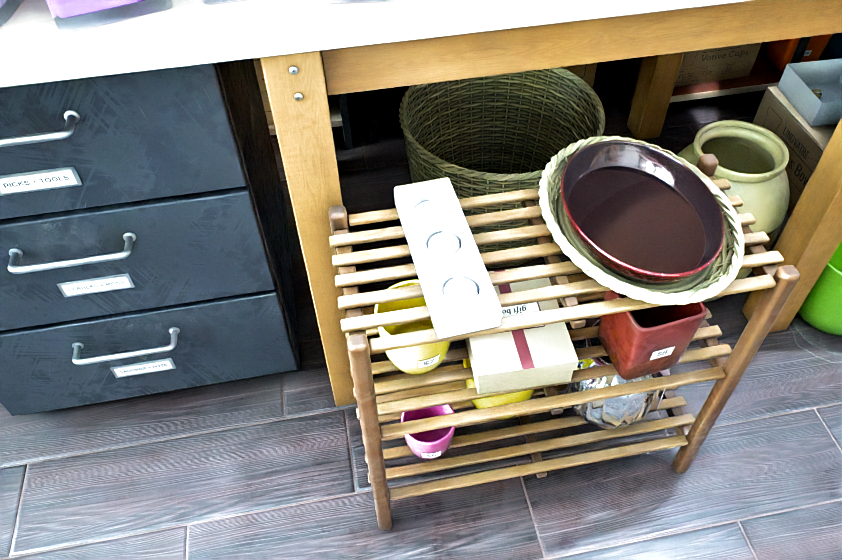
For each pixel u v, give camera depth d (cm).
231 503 117.3
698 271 78.5
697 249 84.0
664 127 182.0
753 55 181.5
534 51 82.9
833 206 112.1
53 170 86.4
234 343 118.3
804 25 87.4
